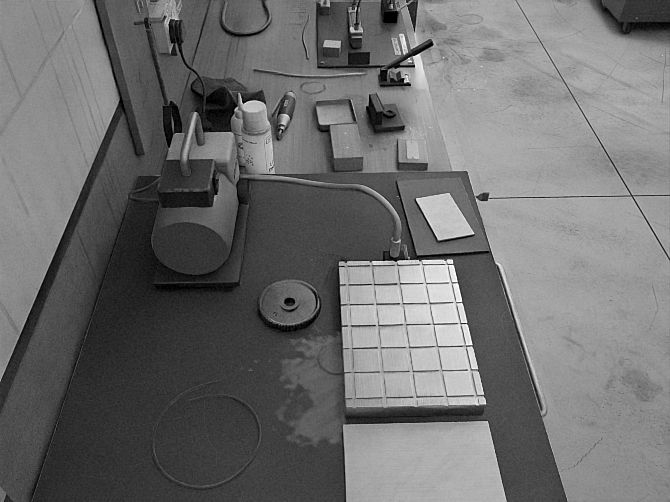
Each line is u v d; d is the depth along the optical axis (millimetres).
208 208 934
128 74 1137
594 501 1758
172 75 1570
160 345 925
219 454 800
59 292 868
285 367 897
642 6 3725
